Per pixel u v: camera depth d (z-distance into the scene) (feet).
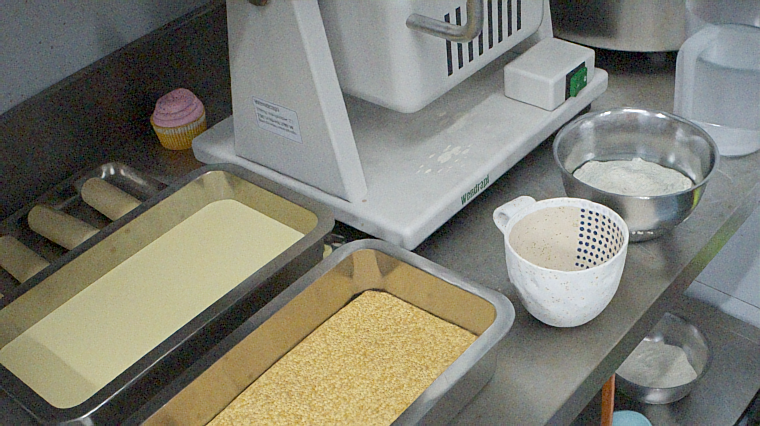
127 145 3.177
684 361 5.279
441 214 2.683
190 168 3.062
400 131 2.927
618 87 3.392
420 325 2.426
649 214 2.586
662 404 5.168
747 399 5.192
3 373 2.082
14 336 2.303
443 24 2.307
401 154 2.837
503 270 2.680
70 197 2.926
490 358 2.297
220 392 2.201
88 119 2.989
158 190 2.936
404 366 2.318
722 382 5.279
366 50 2.474
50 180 2.973
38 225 2.724
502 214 2.521
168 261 2.510
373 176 2.758
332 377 2.301
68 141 2.962
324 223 2.440
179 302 2.395
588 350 2.461
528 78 2.947
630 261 2.706
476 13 2.211
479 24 2.238
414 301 2.461
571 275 2.270
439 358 2.338
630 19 3.340
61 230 2.675
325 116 2.460
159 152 3.137
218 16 3.249
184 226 2.616
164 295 2.415
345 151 2.564
